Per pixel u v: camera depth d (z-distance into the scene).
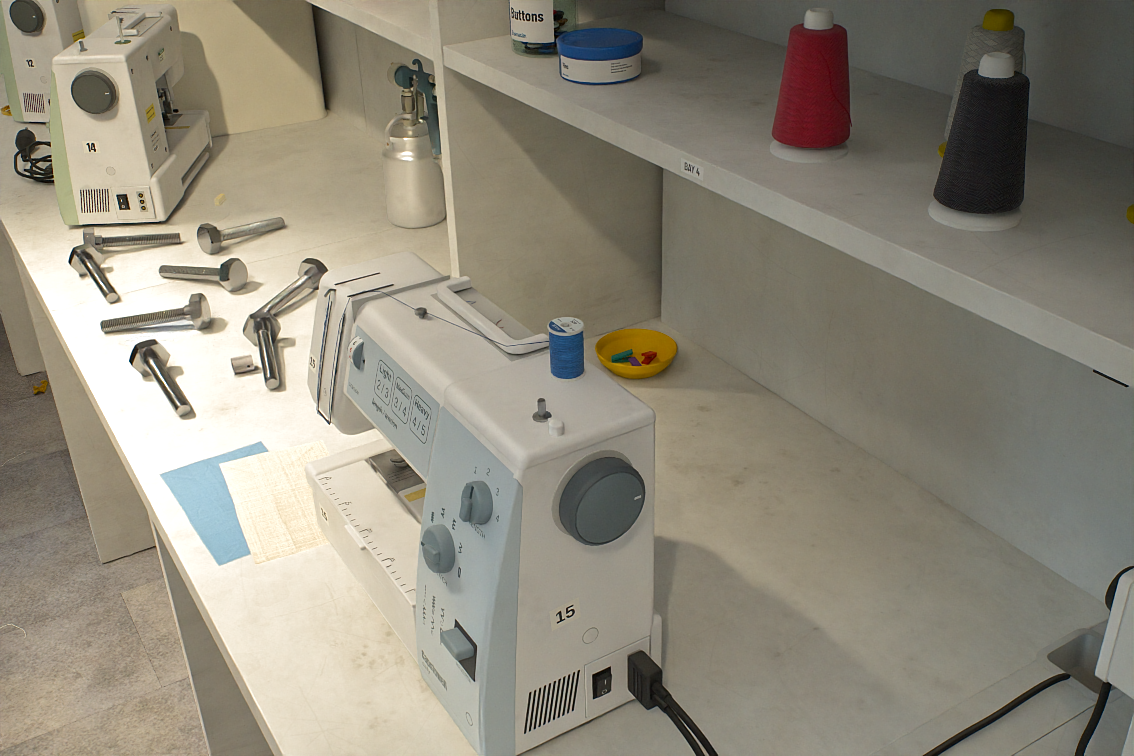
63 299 1.717
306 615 1.095
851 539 1.171
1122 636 0.730
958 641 1.039
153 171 1.927
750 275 1.397
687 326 1.547
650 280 1.577
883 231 0.793
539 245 1.456
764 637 1.051
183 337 1.599
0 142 2.383
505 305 1.467
